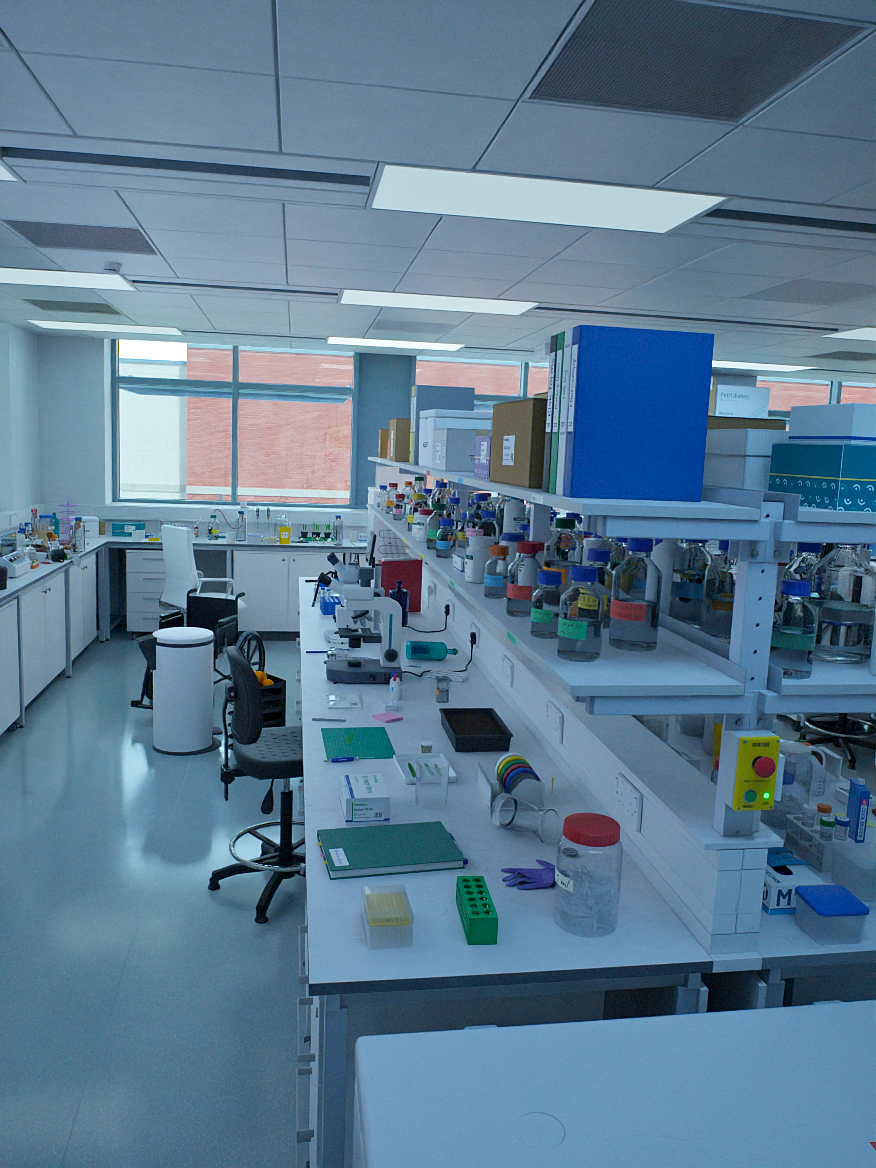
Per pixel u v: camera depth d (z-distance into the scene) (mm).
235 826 4303
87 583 7370
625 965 1656
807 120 2293
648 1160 1243
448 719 2991
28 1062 2614
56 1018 2821
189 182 3102
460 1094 1360
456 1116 1314
